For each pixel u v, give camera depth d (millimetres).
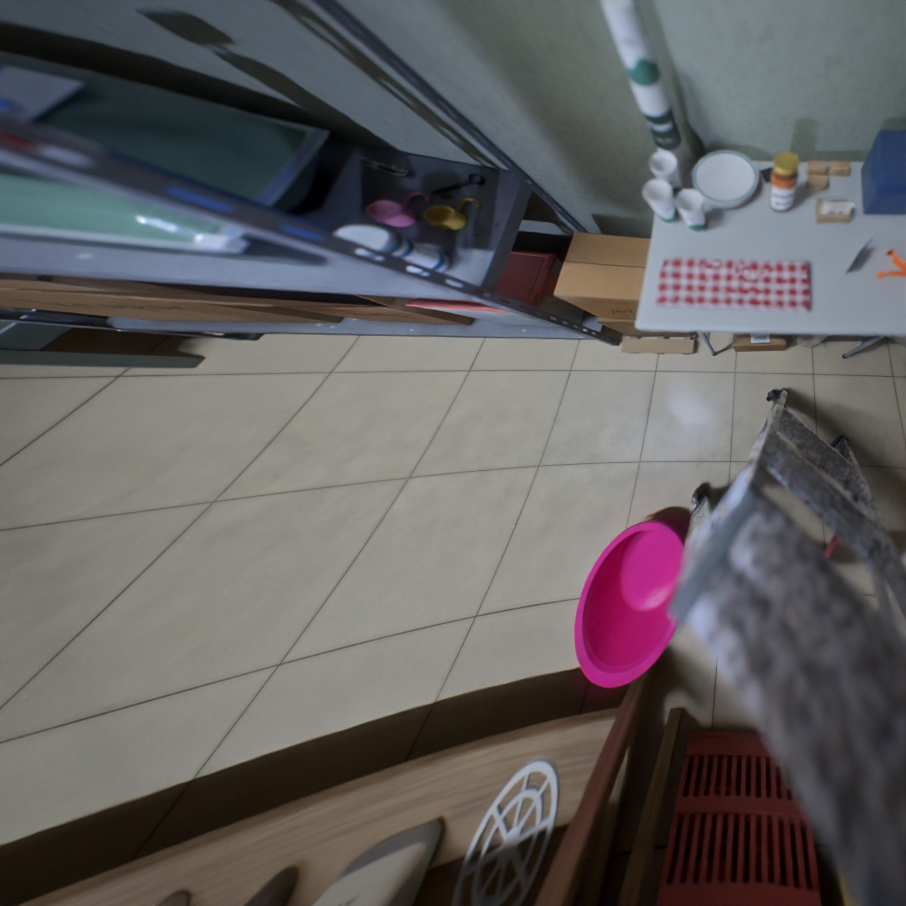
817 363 1233
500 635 944
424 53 593
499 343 1247
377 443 1119
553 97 616
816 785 328
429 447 1111
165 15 643
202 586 1016
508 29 536
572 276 795
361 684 934
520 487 1062
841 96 578
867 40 509
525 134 699
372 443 1120
